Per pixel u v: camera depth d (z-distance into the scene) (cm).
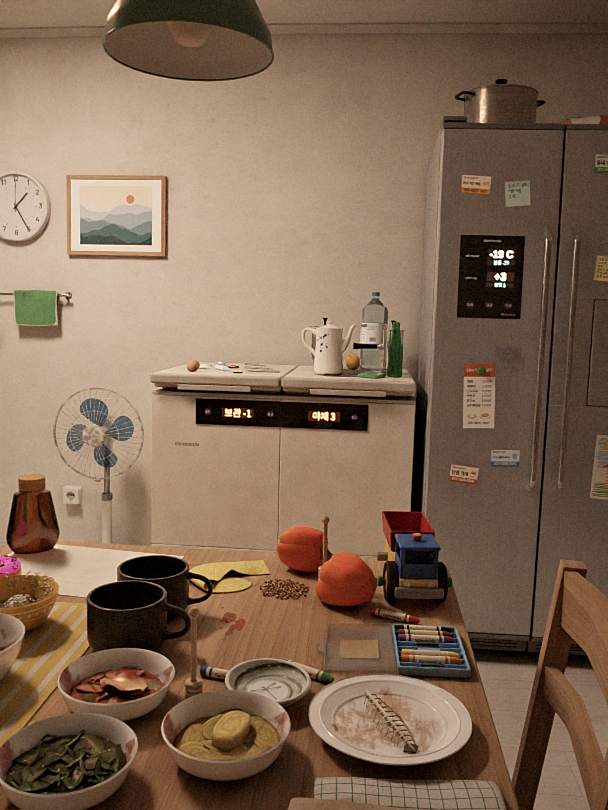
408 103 293.4
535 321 226.4
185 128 303.0
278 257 305.8
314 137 298.5
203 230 307.4
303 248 304.4
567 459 230.6
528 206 222.4
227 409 248.8
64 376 320.9
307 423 246.8
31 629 93.4
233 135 301.5
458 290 227.3
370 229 300.9
